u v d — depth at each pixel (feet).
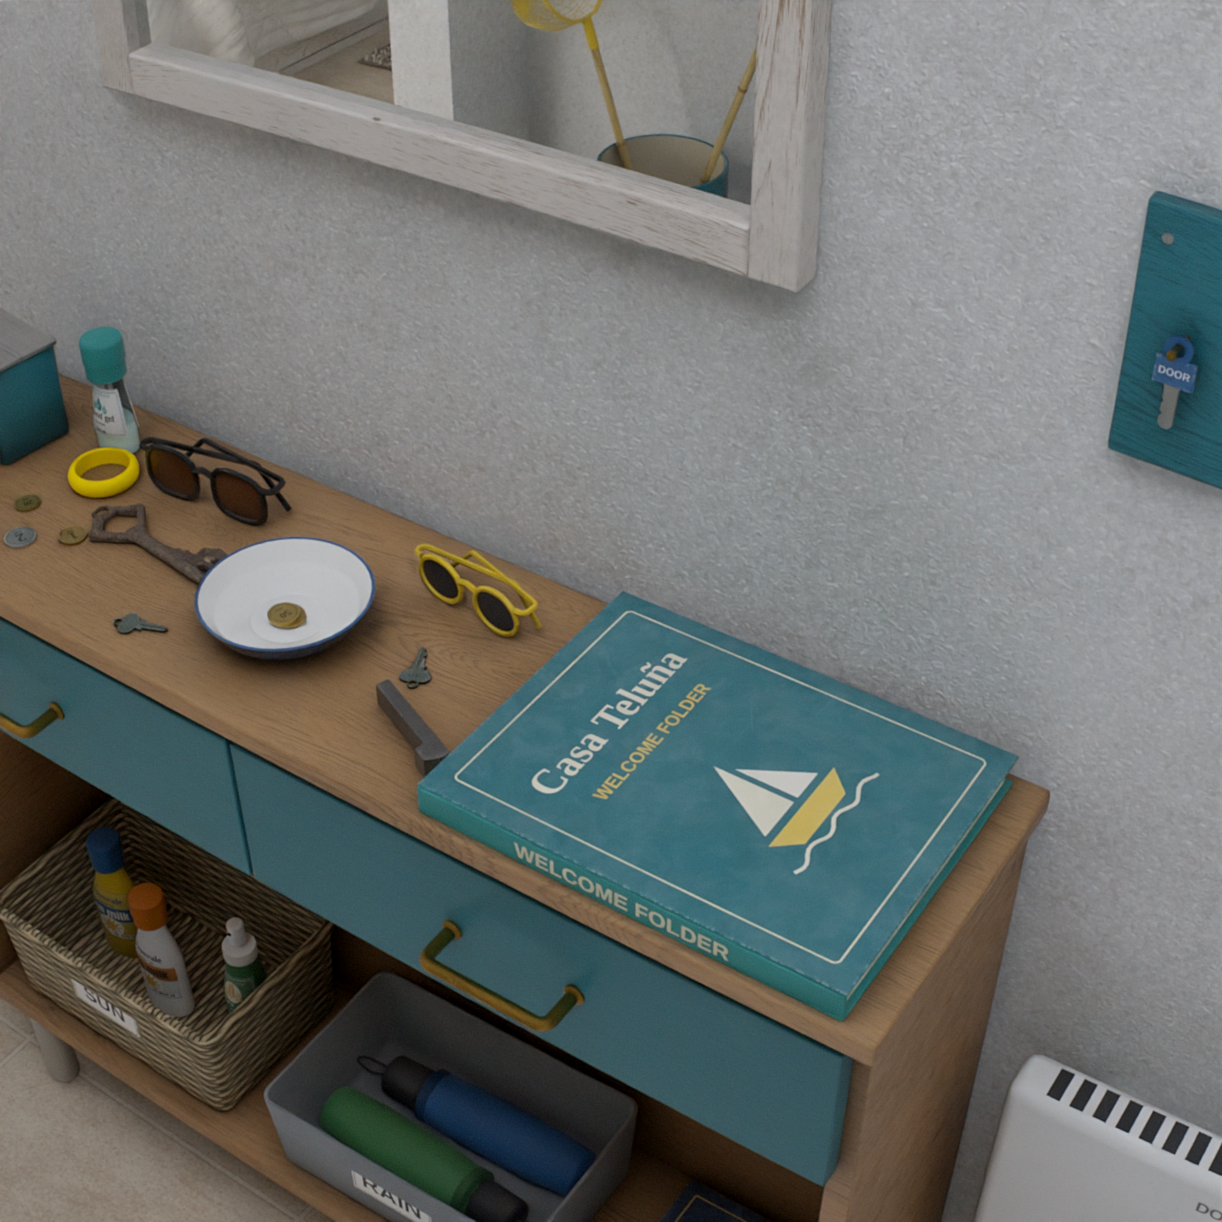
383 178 4.216
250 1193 6.263
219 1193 6.261
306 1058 5.634
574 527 4.474
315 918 5.964
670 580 4.379
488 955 4.076
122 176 4.759
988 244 3.398
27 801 6.093
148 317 5.016
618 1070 4.025
